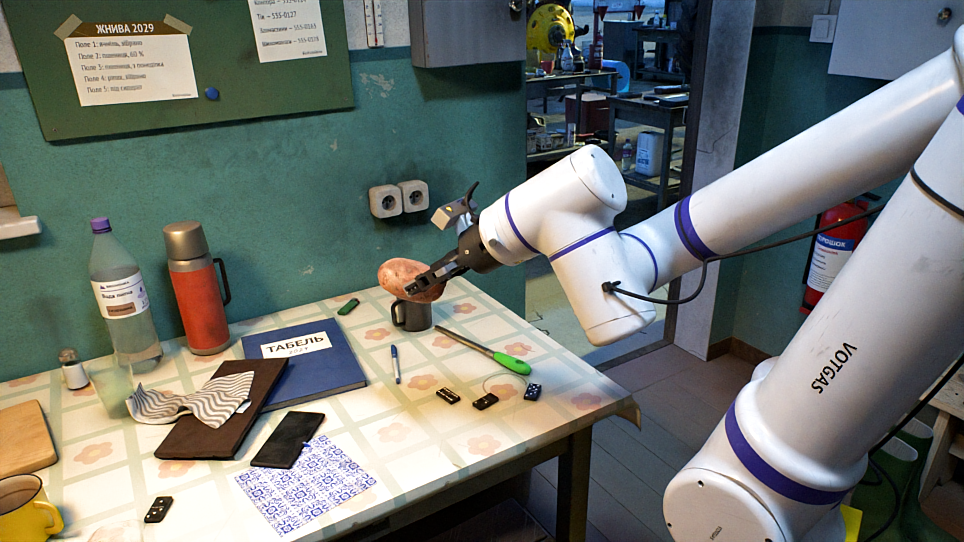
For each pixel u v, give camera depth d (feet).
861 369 1.956
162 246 4.535
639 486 6.751
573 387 4.129
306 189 4.965
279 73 4.507
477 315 5.053
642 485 6.764
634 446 7.346
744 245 2.763
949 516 6.277
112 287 3.997
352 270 5.437
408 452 3.565
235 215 4.739
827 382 2.046
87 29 3.812
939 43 5.568
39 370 4.379
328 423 3.812
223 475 3.404
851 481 2.221
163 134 4.285
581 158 2.644
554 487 6.765
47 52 3.750
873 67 6.090
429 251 5.796
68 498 3.251
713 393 8.280
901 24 5.788
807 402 2.121
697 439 7.440
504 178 5.960
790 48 7.275
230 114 4.427
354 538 3.530
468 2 4.822
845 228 6.714
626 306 2.693
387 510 3.246
